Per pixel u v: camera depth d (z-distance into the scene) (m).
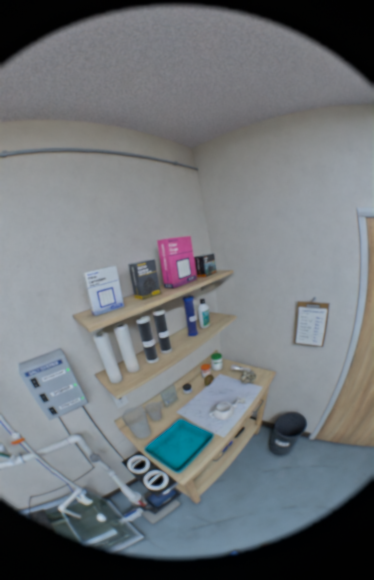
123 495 0.798
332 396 0.897
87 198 0.799
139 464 0.638
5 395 0.490
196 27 0.180
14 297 0.583
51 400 0.592
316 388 1.018
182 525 0.496
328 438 0.887
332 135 0.577
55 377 0.625
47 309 0.695
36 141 0.544
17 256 0.588
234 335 1.521
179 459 0.657
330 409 0.903
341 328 0.860
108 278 0.757
